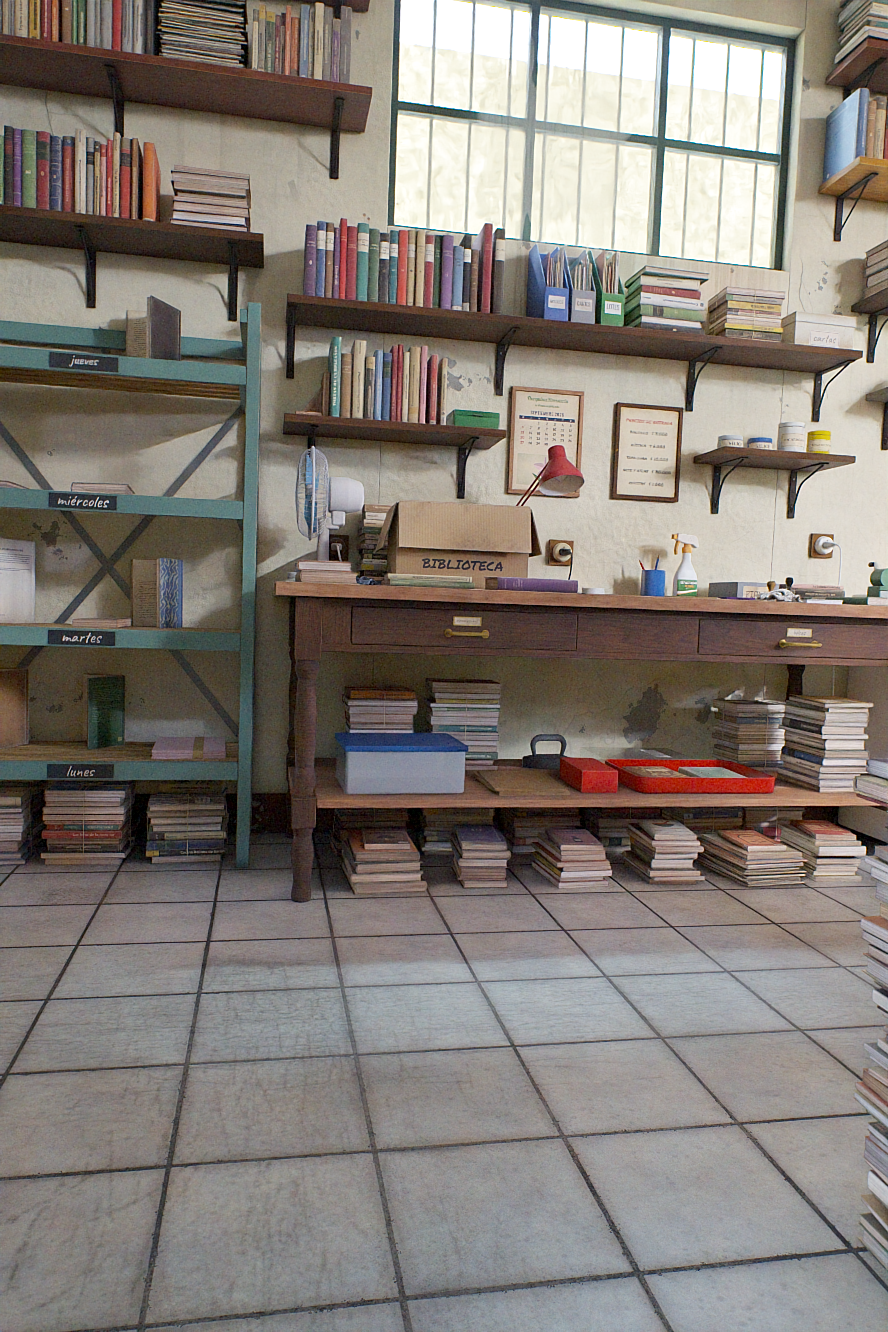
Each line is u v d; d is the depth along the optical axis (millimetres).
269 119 2895
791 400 3313
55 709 2928
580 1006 1814
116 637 2550
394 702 2857
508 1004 1811
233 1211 1168
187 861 2699
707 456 3153
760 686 3379
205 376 2540
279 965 1963
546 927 2260
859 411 3367
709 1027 1742
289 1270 1069
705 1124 1409
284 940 2109
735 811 3073
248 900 2380
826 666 3422
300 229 2953
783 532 3348
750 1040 1695
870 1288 1074
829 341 3101
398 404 2855
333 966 1968
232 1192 1205
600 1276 1077
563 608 2463
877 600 2633
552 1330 994
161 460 2929
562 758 2809
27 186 2607
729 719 3116
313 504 2618
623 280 3163
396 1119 1391
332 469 3030
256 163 2912
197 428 2941
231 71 2657
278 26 2702
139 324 2817
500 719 3204
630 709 3291
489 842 2541
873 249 3241
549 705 3233
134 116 2835
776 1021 1779
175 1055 1561
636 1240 1142
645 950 2130
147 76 2680
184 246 2775
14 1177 1220
